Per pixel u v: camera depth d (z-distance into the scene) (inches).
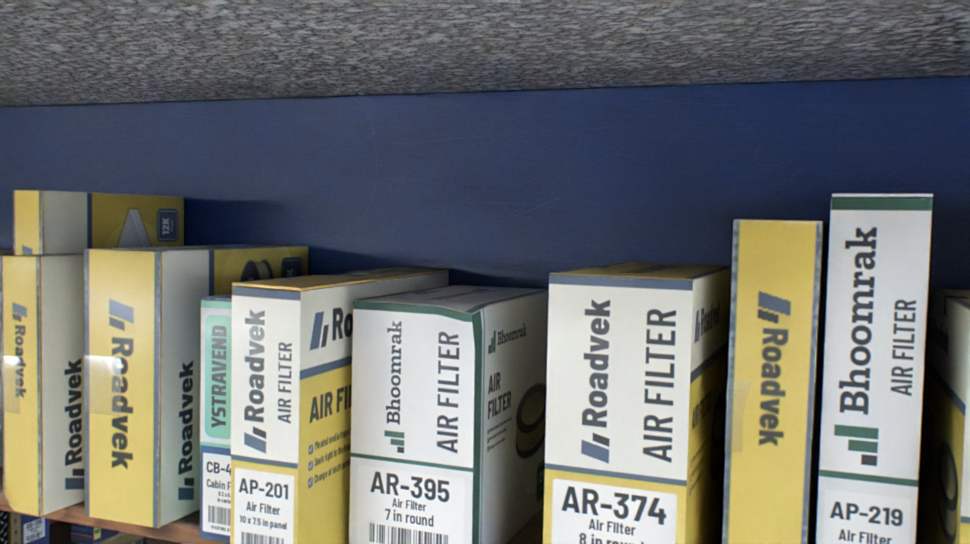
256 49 26.61
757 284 23.33
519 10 20.95
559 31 23.16
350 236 36.27
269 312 25.01
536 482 31.18
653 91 31.71
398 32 23.73
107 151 40.43
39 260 29.50
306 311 24.96
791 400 23.19
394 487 26.43
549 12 21.08
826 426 23.41
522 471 29.69
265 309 25.05
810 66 27.39
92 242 34.02
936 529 25.06
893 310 22.70
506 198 33.84
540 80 31.26
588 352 23.97
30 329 29.76
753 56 25.98
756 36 23.24
